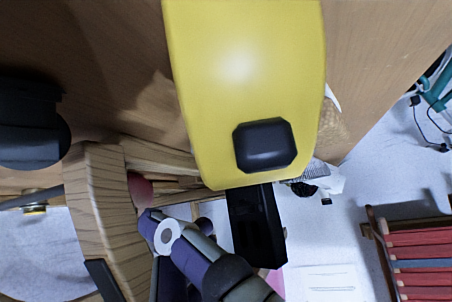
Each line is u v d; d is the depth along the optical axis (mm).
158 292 86
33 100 84
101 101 113
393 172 1138
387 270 999
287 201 1348
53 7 62
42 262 379
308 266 1246
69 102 109
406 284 822
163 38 79
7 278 334
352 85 143
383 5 80
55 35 71
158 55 87
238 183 61
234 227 188
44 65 82
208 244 88
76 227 129
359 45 102
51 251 395
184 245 89
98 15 66
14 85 78
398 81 148
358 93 157
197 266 81
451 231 769
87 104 114
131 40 77
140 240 146
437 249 784
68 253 419
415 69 135
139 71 95
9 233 348
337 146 360
